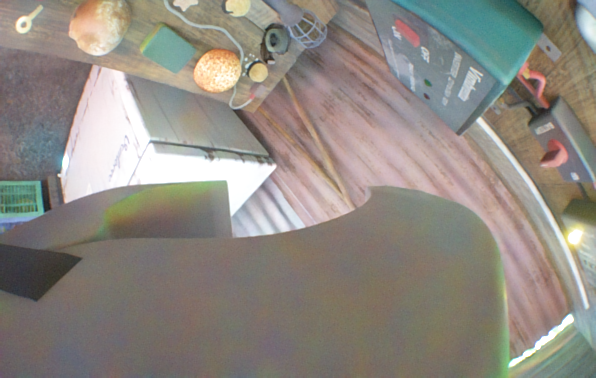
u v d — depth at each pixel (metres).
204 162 0.694
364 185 0.938
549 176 0.267
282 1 0.443
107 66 0.371
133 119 0.627
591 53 0.060
